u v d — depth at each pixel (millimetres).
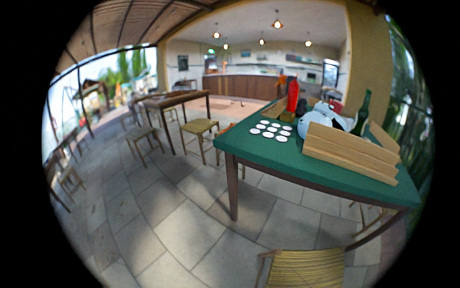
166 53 2727
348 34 645
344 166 215
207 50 4660
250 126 412
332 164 232
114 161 1050
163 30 1836
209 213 715
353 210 569
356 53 691
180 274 312
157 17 1059
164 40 2352
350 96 1044
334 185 196
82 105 1062
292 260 224
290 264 213
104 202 524
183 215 676
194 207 745
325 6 732
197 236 558
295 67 3863
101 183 686
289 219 657
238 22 2369
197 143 1497
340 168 217
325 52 2960
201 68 4841
